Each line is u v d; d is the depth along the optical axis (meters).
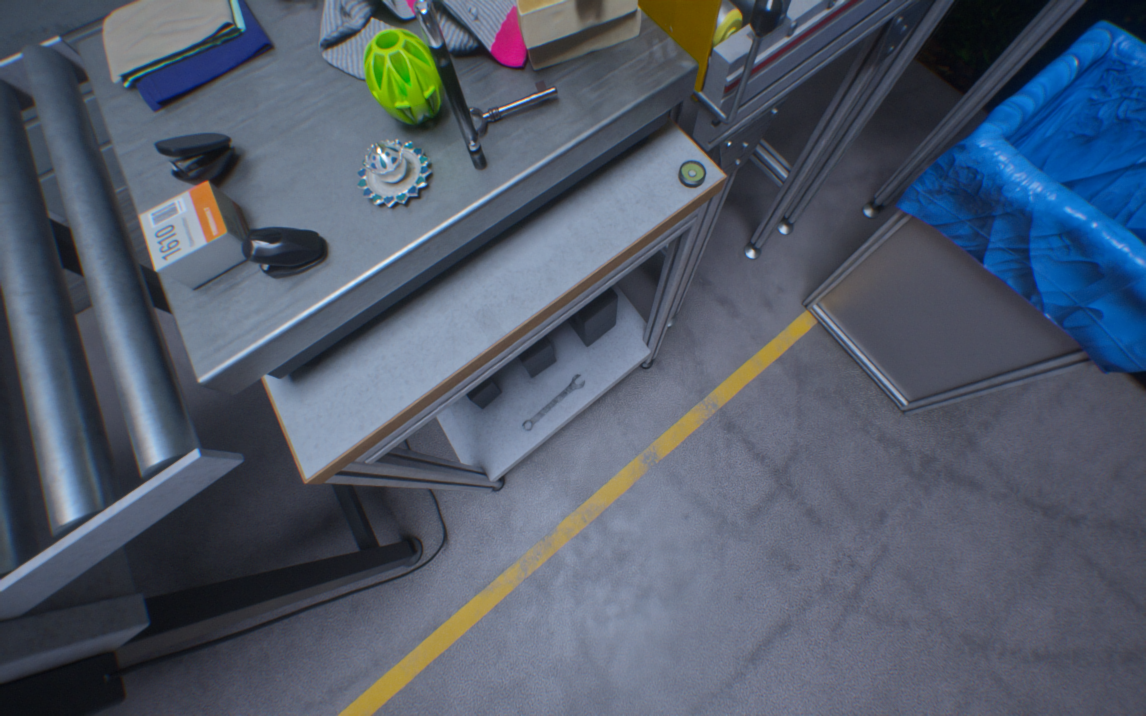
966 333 0.881
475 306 0.454
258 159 0.397
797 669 0.959
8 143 0.424
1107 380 1.172
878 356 1.128
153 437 0.314
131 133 0.411
